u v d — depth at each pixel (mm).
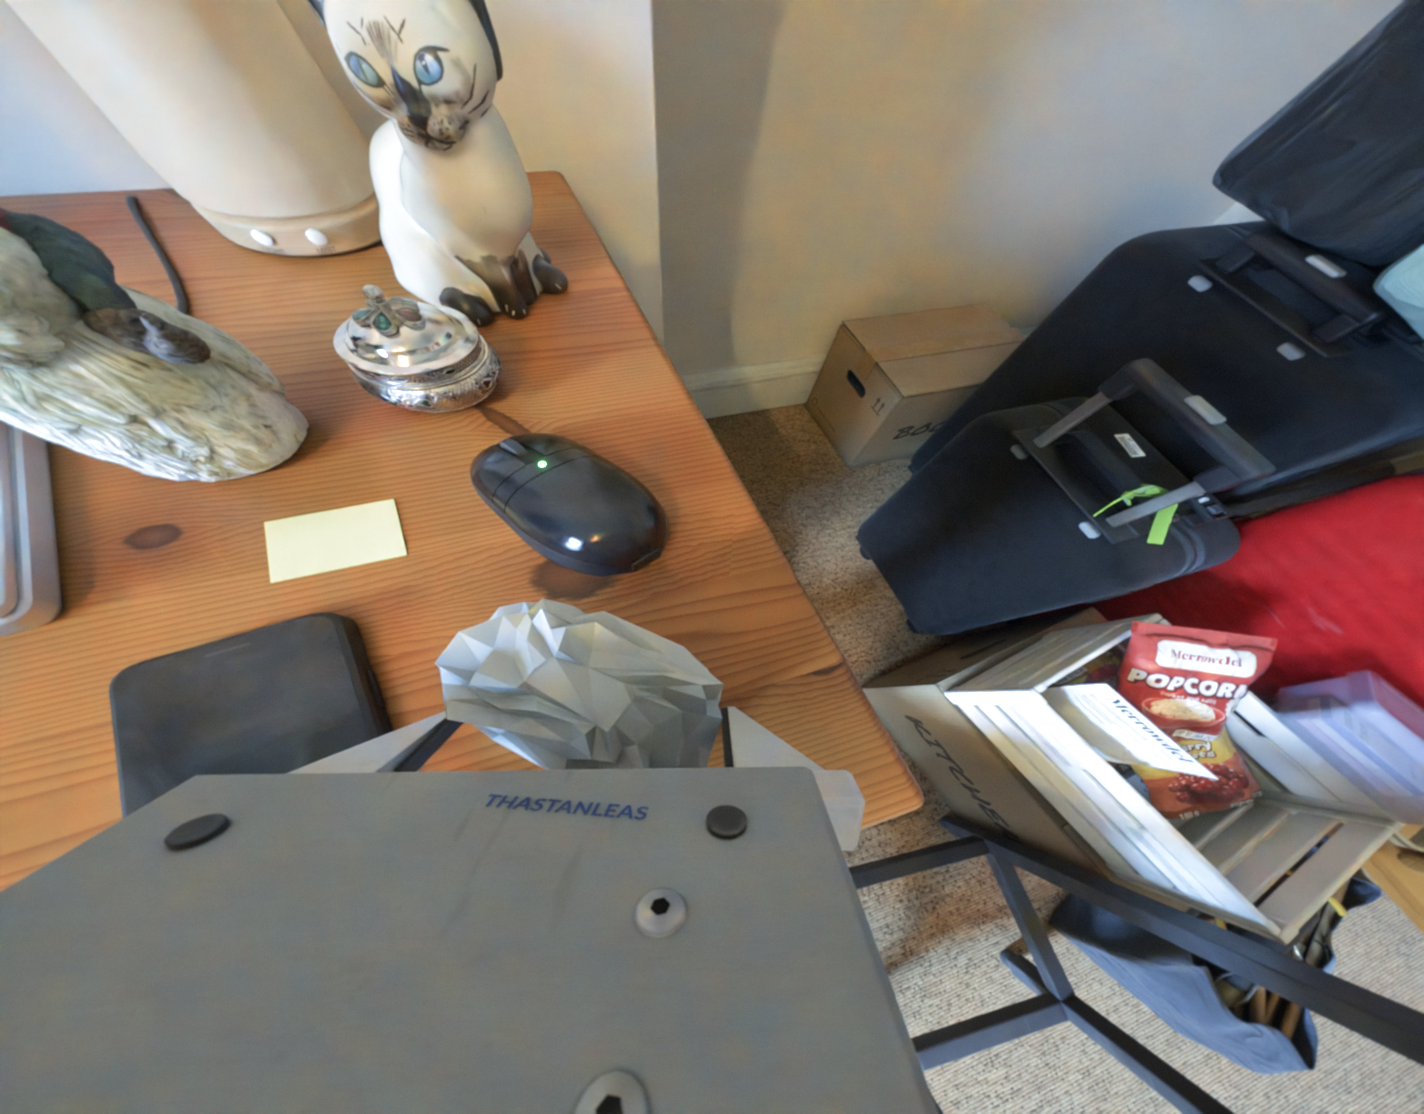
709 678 139
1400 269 388
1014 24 575
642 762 116
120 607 171
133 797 138
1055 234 933
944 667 723
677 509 211
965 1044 594
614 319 263
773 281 853
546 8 266
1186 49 659
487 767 158
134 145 214
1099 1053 702
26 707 154
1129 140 774
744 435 1181
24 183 276
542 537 174
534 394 234
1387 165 391
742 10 496
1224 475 389
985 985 726
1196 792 519
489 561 191
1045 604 605
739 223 727
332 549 187
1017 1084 678
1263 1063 615
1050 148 749
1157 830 437
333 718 152
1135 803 440
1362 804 463
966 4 543
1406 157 384
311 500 197
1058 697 501
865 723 176
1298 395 480
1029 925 657
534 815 68
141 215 263
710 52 522
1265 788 539
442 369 192
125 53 179
